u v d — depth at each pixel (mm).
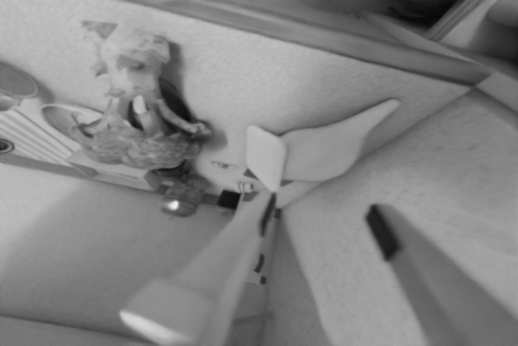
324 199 331
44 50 190
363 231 213
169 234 478
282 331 306
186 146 178
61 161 517
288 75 168
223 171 393
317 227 319
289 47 147
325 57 149
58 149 431
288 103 198
